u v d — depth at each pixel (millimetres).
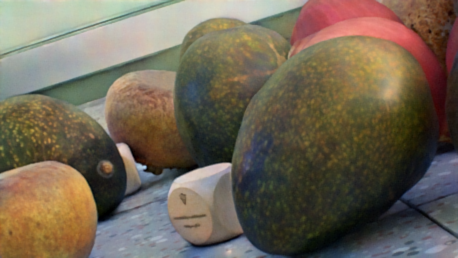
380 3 630
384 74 430
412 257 396
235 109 571
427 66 542
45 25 1484
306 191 422
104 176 641
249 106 450
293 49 575
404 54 444
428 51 550
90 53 1483
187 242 529
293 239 429
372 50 438
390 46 443
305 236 429
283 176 424
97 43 1482
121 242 574
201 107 579
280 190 425
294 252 436
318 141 421
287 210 425
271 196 427
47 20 1483
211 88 577
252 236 436
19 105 647
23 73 1478
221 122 572
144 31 1486
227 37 593
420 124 432
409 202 475
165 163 714
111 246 571
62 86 1516
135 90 709
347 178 422
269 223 428
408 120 428
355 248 431
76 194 491
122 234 593
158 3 1488
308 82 431
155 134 699
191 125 584
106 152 648
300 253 438
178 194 510
